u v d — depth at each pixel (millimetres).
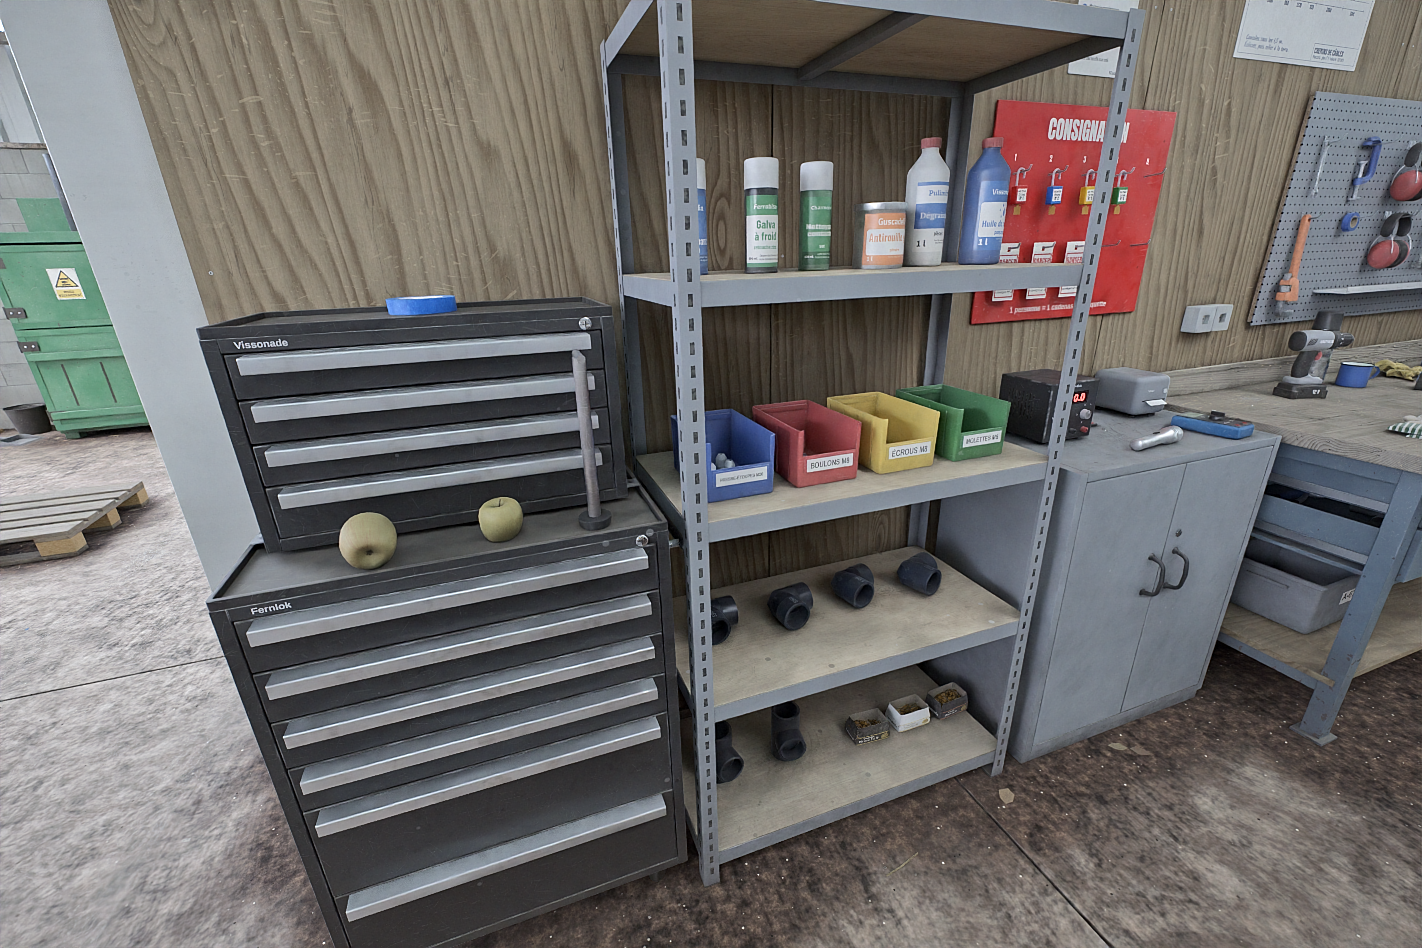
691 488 1070
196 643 2409
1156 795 1638
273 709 928
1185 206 1889
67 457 4832
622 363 1426
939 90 1457
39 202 5252
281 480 954
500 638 986
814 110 1392
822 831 1562
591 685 1119
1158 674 1843
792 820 1482
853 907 1380
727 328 1490
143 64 989
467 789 1058
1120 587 1625
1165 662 1834
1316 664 1808
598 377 1078
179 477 1207
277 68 1047
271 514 967
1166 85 1715
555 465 1068
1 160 5173
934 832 1552
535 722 1062
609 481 1149
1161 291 1972
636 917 1371
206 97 1028
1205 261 1999
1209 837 1520
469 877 1121
